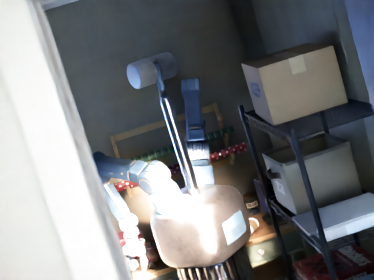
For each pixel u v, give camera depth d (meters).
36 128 1.035
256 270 4.407
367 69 2.006
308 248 3.855
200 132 3.513
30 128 1.034
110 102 4.171
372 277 2.624
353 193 2.697
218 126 4.264
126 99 4.179
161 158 4.248
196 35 4.180
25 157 1.054
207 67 4.212
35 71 1.026
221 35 4.198
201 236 3.213
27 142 1.036
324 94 2.487
